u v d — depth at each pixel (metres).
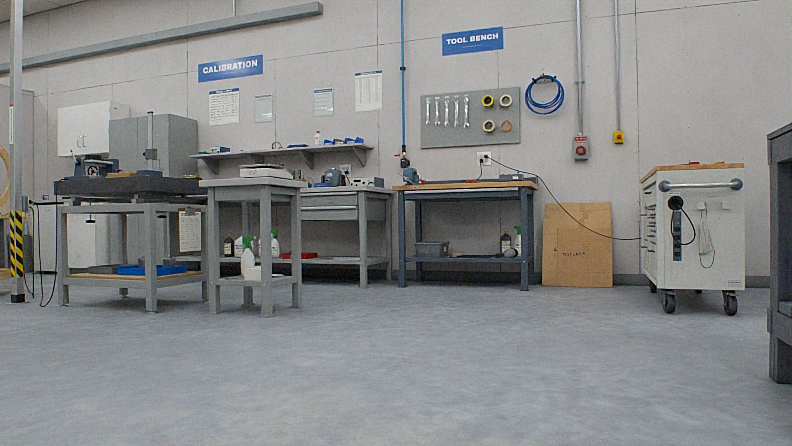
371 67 5.469
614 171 4.691
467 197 4.552
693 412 1.554
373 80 5.459
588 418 1.534
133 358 2.283
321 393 1.804
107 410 1.631
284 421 1.546
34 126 7.209
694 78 4.458
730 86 4.365
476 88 5.102
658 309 3.380
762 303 3.519
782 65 4.229
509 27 4.986
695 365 2.061
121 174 3.549
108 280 3.583
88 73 6.840
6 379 1.949
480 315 3.282
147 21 6.486
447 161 5.209
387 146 5.420
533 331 2.779
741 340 2.461
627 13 4.631
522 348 2.410
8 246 6.641
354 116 5.541
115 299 4.129
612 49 4.680
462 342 2.552
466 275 5.154
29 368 2.108
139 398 1.750
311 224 5.728
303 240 5.764
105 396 1.767
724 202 3.066
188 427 1.498
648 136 4.591
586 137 4.686
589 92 4.753
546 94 4.881
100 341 2.620
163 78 6.403
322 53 5.659
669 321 2.973
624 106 4.654
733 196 3.075
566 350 2.357
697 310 3.310
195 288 4.826
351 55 5.544
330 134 5.638
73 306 3.770
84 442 1.383
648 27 4.575
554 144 4.863
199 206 3.893
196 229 3.814
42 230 6.321
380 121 5.443
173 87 6.351
